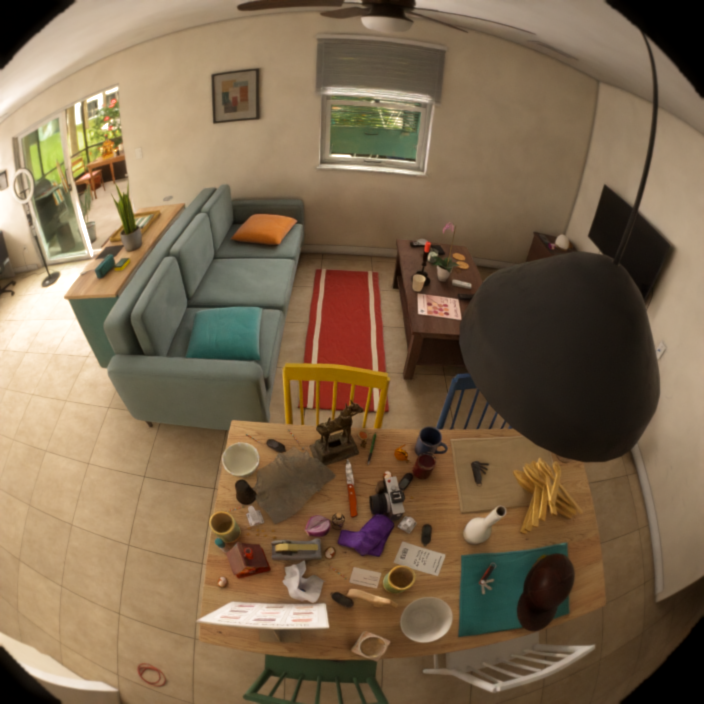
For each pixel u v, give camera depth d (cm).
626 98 153.2
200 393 175.8
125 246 206.9
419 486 120.8
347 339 274.0
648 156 22.6
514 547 103.3
